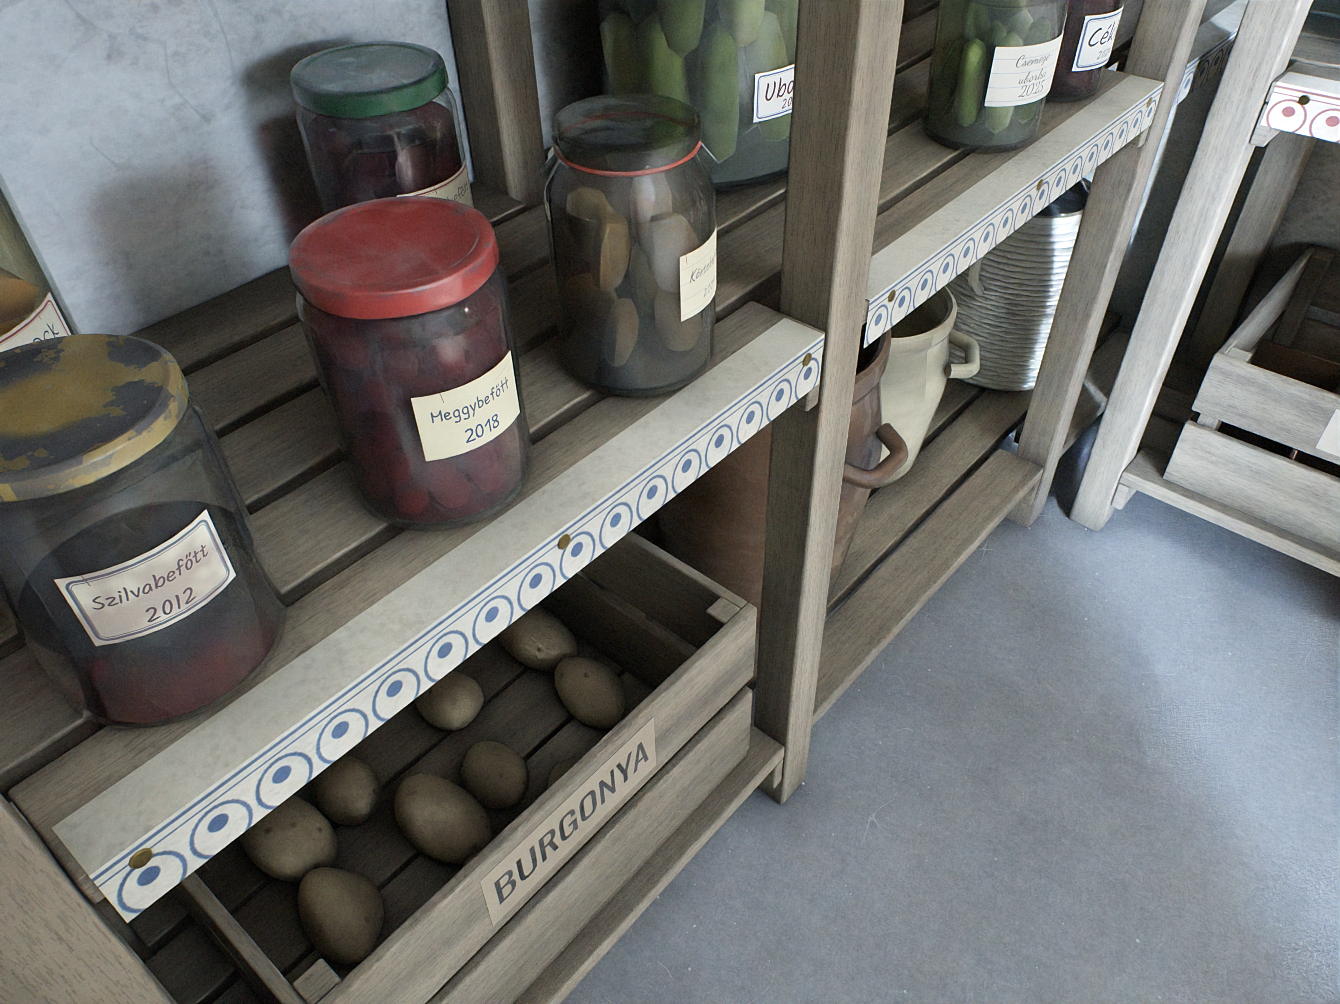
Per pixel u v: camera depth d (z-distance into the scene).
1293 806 0.980
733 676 0.800
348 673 0.434
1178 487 1.164
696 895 0.922
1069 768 1.013
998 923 0.900
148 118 0.587
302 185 0.677
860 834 0.964
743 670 0.810
